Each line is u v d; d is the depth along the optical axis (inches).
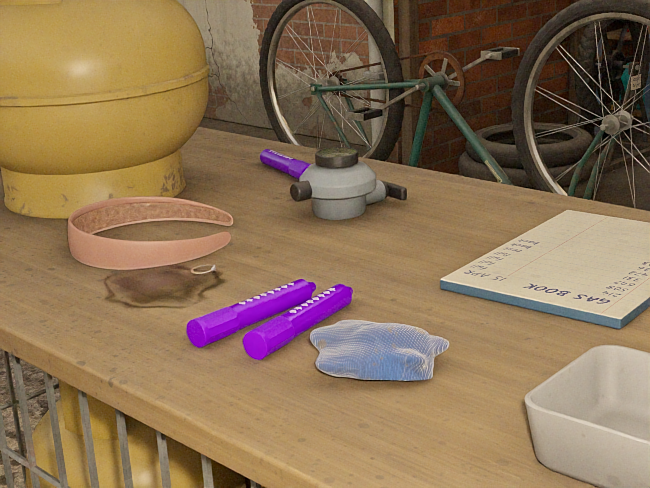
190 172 47.42
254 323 30.28
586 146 164.88
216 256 36.31
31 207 42.03
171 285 33.77
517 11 190.78
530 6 193.18
